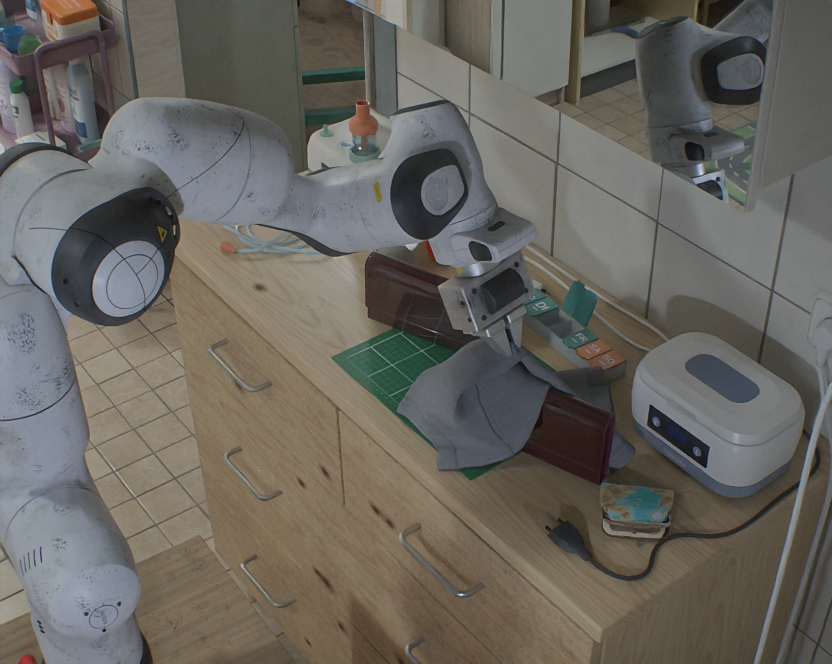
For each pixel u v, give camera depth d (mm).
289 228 1306
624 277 1754
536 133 1795
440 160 1292
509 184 1898
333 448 1704
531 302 1727
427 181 1273
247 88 3382
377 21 2018
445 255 1378
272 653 1482
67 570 1091
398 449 1530
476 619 1540
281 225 1292
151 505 2654
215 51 3257
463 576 1523
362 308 1765
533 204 1867
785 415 1405
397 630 1770
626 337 1696
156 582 1574
